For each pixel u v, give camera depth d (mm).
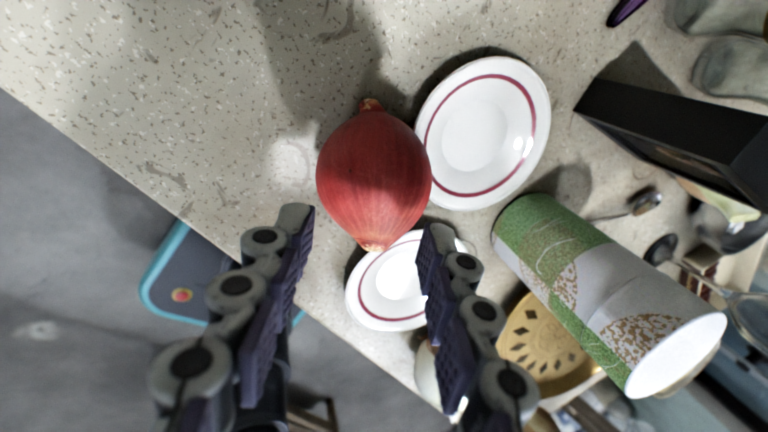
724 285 584
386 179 175
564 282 241
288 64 195
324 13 189
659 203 378
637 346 193
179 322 1286
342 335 323
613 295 213
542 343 461
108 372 1288
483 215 308
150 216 1061
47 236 991
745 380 1082
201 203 217
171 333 1298
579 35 250
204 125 196
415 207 189
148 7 163
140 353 1294
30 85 162
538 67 252
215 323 88
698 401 1267
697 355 218
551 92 267
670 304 196
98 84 171
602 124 269
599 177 337
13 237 962
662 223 421
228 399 77
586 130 300
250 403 86
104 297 1139
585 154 314
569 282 238
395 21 203
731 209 315
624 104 246
